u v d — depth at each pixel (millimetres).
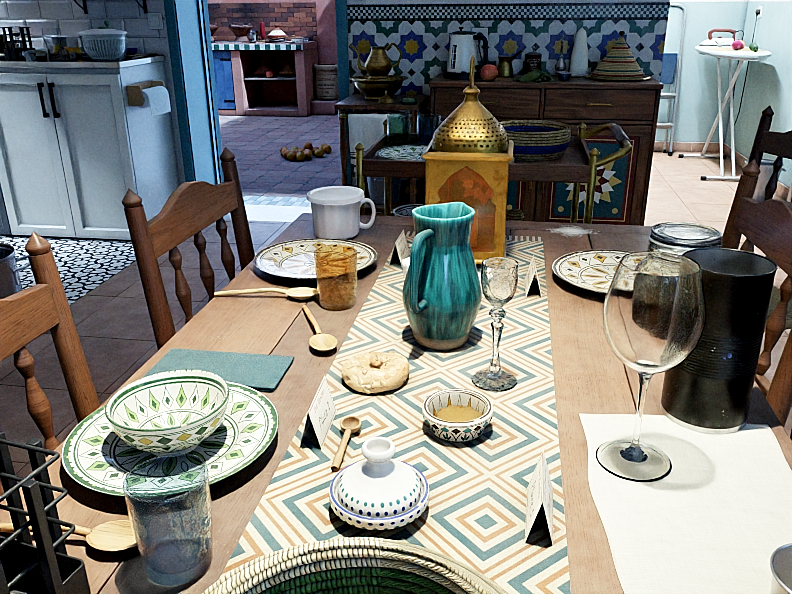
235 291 1257
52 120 3768
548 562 658
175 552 662
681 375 852
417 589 556
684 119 6121
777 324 1193
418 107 3511
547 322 1149
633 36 3629
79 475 753
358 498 687
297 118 8175
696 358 831
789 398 1139
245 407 883
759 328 810
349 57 3895
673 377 866
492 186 1312
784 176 4739
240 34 8342
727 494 749
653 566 654
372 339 1096
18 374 2560
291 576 549
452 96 3493
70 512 731
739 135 5743
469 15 3717
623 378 981
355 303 1225
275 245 1460
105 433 836
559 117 3449
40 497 522
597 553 671
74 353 1037
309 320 1168
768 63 5165
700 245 991
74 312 3072
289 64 8353
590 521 713
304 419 887
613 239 1551
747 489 756
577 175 1834
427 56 3828
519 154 2021
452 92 3486
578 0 3611
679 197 4782
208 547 658
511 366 1012
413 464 799
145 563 632
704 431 853
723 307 796
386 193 2363
